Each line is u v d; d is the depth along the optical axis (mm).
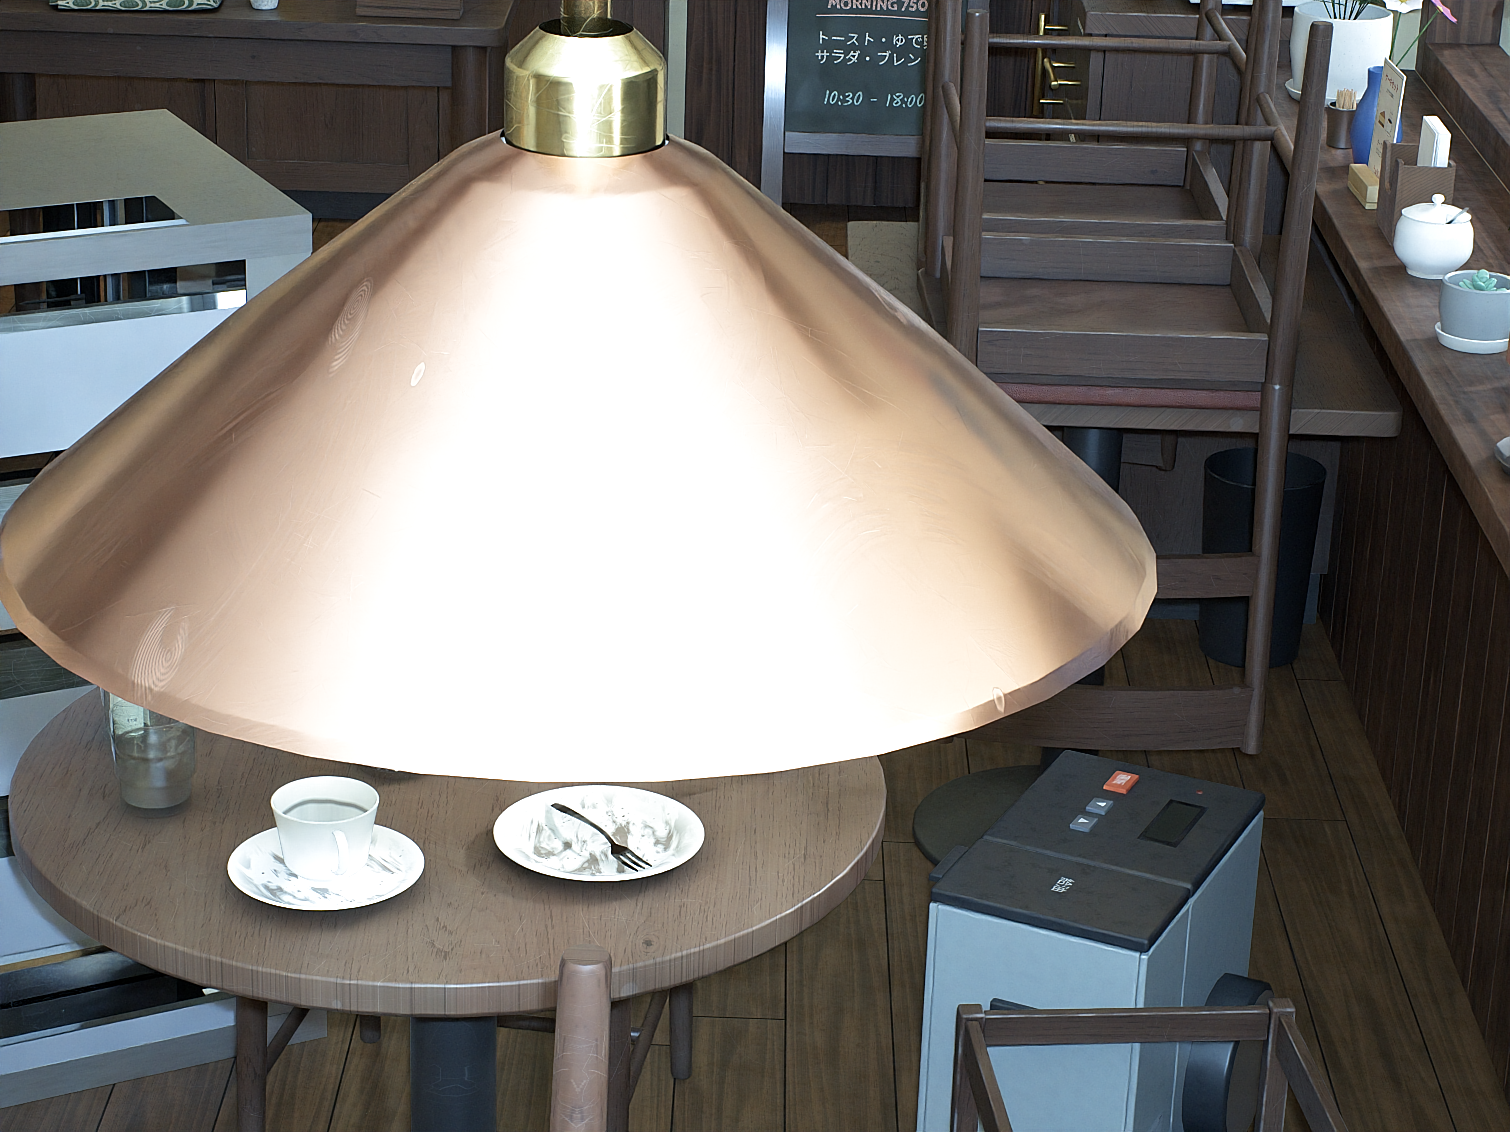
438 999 2323
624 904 2440
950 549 788
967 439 821
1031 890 3049
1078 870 3091
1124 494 4763
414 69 5039
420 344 787
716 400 780
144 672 763
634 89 811
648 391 776
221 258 3254
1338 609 4705
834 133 6653
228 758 2654
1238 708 3573
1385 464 4389
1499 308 3251
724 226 812
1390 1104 3565
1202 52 3984
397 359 786
